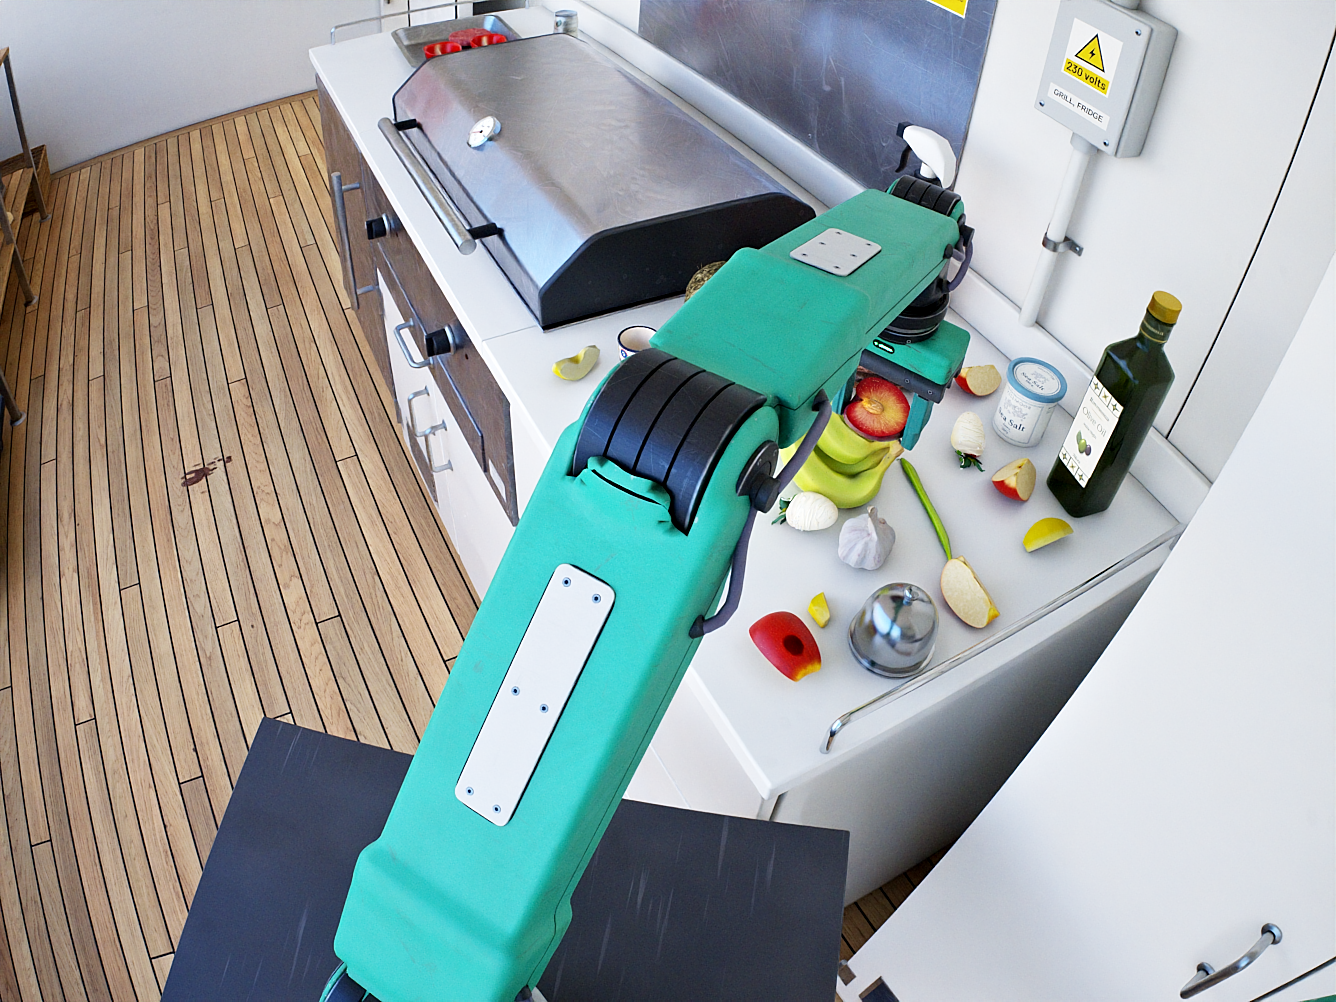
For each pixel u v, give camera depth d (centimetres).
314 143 347.7
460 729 39.0
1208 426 94.5
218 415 231.3
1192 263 89.1
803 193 146.0
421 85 148.9
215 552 199.6
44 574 188.5
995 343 120.6
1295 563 46.8
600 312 117.9
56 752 157.5
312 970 62.3
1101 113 86.2
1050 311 111.7
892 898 158.1
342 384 242.9
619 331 116.0
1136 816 65.5
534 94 139.2
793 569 91.9
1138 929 67.8
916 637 80.6
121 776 157.2
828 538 95.0
